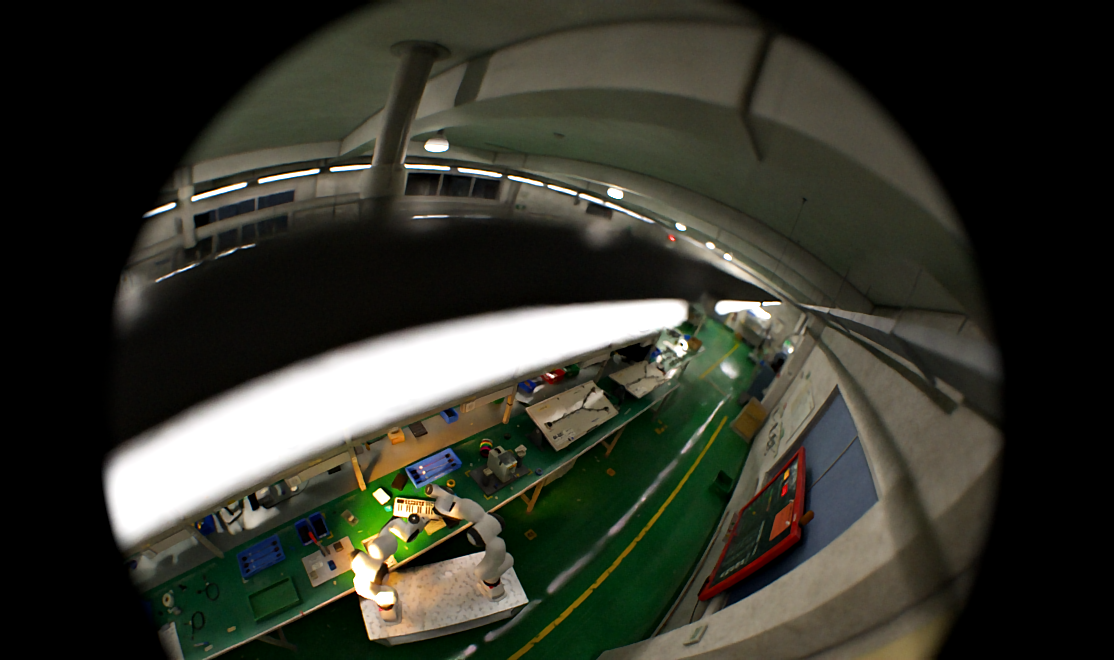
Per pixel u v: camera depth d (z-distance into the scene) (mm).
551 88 532
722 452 4868
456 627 1896
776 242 2230
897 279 788
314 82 466
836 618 466
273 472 1196
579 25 326
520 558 2682
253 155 1313
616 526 3239
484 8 247
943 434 303
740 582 1714
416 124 1109
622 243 177
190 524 691
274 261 53
